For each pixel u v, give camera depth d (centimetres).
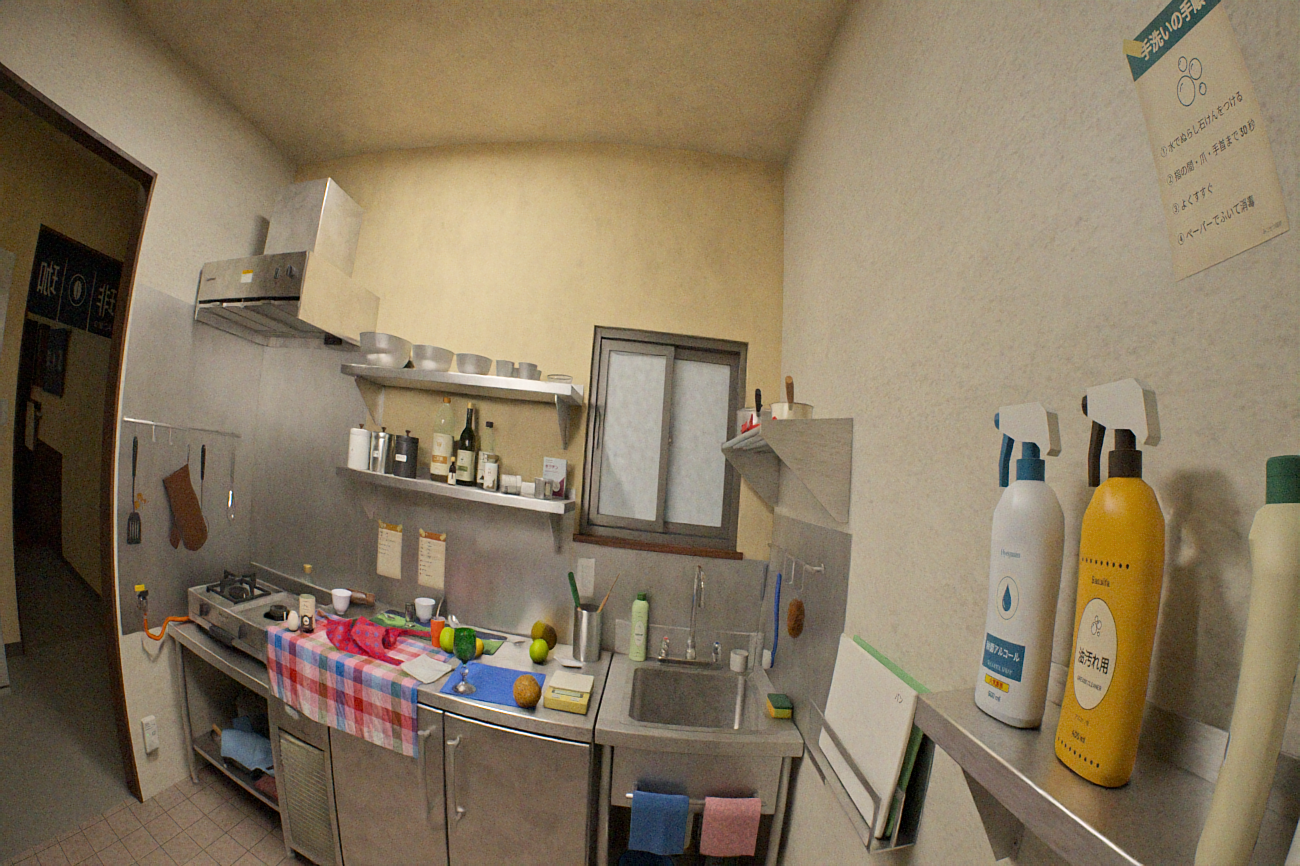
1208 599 18.5
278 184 183.4
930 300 74.1
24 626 90.3
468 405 176.8
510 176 192.3
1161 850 11.9
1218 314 18.6
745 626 179.0
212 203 140.5
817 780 105.3
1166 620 23.2
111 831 63.7
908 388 81.9
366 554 182.3
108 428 96.7
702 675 164.5
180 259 126.7
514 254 189.9
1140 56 23.3
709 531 189.2
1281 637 6.6
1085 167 35.2
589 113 174.5
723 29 128.8
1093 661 24.5
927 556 70.7
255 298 148.3
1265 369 13.3
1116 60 27.0
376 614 164.6
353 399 186.8
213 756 124.1
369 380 175.7
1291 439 10.4
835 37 121.0
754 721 143.1
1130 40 24.1
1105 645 23.5
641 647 171.2
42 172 83.8
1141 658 20.4
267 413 187.1
